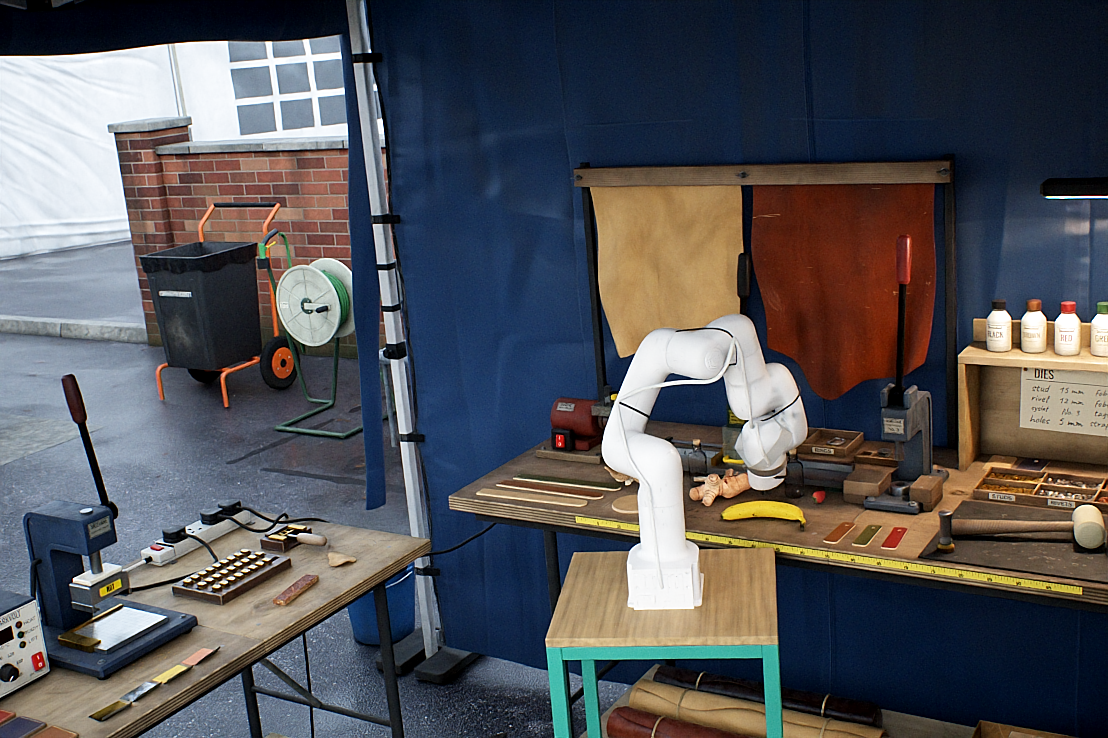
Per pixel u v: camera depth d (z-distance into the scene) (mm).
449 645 4039
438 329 3756
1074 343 2678
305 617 2621
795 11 2983
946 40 2825
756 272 3075
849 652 3327
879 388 3108
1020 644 3084
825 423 3204
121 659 2441
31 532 2556
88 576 2512
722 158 3167
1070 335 2674
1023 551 2393
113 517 2566
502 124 3475
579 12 3252
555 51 3319
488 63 3439
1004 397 2863
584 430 3104
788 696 3080
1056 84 2743
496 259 3591
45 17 2807
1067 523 2415
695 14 3110
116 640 2489
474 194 3562
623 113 3279
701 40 3116
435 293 3729
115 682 2410
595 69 3279
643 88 3232
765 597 2328
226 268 7132
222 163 8162
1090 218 2784
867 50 2926
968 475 2797
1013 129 2809
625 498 2821
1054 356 2695
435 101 3560
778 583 3385
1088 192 2428
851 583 3276
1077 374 2769
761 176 3008
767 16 3020
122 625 2552
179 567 2923
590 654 2242
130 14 2994
